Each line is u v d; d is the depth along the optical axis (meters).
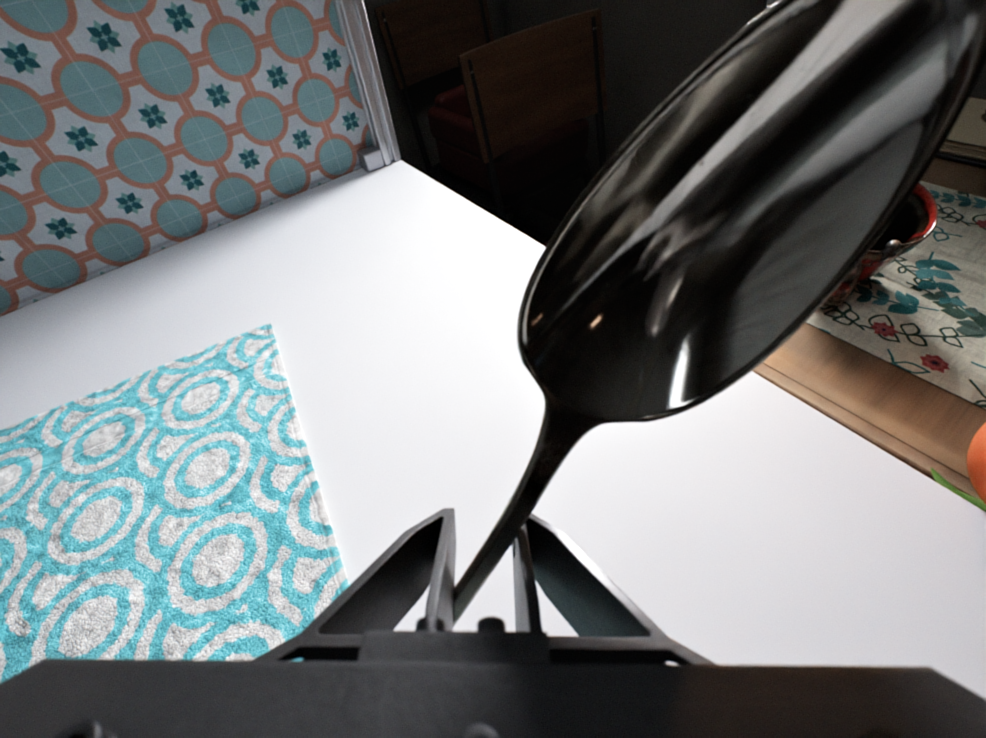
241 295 0.534
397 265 0.539
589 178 1.447
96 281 0.590
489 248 0.541
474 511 0.327
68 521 0.354
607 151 1.448
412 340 0.452
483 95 0.907
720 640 0.260
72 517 0.356
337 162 0.701
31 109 0.480
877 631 0.255
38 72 0.468
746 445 0.338
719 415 0.357
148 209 0.591
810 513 0.301
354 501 0.343
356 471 0.360
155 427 0.408
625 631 0.091
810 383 0.420
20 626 0.305
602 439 0.354
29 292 0.566
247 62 0.566
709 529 0.301
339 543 0.323
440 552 0.096
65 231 0.553
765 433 0.342
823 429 0.339
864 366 0.426
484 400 0.392
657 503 0.316
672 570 0.287
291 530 0.329
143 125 0.541
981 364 0.411
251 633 0.286
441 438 0.372
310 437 0.387
